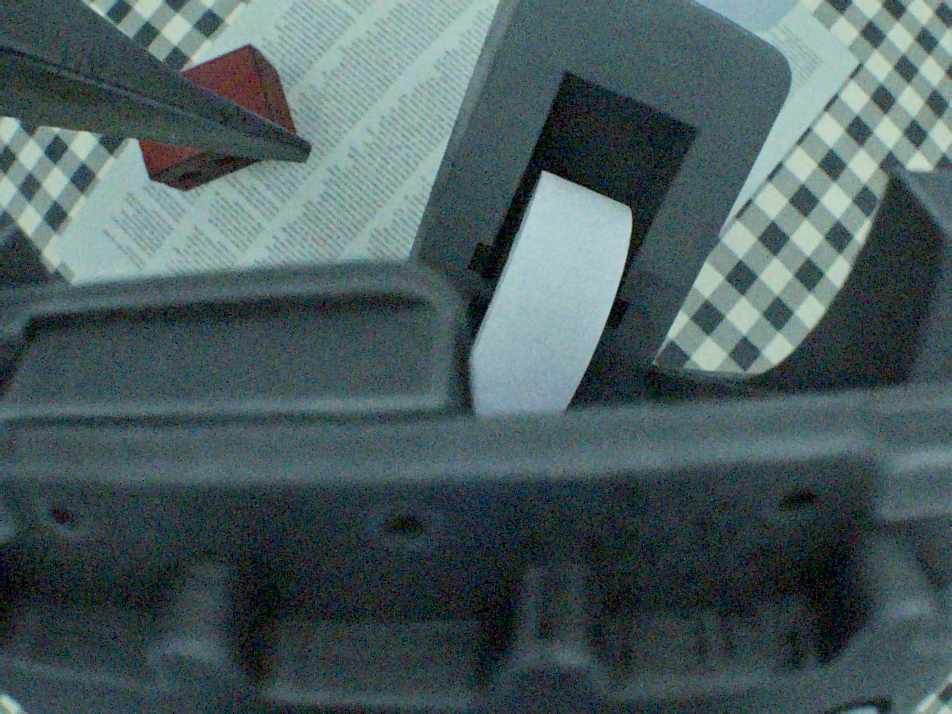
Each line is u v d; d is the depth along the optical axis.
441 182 0.148
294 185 0.410
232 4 0.406
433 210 0.147
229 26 0.406
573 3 0.122
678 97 0.128
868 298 0.061
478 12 0.405
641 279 0.146
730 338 0.414
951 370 0.055
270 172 0.410
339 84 0.408
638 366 0.154
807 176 0.409
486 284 0.155
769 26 0.345
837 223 0.410
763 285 0.412
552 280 0.131
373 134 0.409
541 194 0.138
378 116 0.408
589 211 0.139
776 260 0.411
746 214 0.410
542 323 0.130
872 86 0.406
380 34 0.406
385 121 0.409
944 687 0.424
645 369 0.154
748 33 0.120
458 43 0.406
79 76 0.105
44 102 0.123
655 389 0.149
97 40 0.106
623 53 0.126
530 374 0.133
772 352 0.414
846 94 0.406
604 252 0.134
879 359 0.059
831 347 0.069
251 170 0.410
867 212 0.409
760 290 0.412
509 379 0.134
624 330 0.151
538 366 0.132
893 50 0.404
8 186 0.411
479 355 0.132
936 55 0.404
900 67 0.405
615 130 0.150
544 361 0.132
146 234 0.412
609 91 0.131
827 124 0.407
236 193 0.411
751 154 0.131
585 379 0.156
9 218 0.412
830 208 0.410
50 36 0.098
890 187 0.054
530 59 0.129
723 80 0.125
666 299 0.147
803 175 0.409
